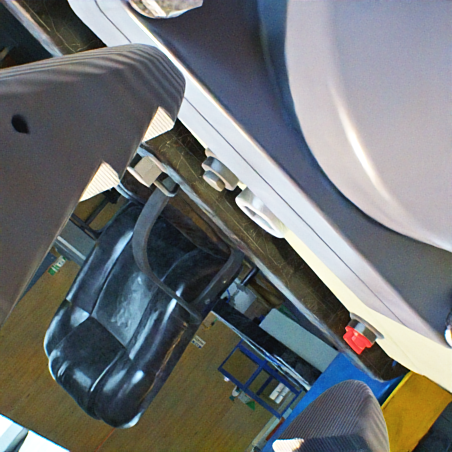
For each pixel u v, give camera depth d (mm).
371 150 122
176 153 867
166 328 2165
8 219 53
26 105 58
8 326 7012
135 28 125
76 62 64
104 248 2447
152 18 122
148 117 68
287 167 139
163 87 71
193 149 879
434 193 123
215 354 8653
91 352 2337
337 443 81
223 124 138
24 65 60
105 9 129
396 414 2179
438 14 107
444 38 107
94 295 2437
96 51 67
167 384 8398
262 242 992
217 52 128
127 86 67
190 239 2147
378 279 156
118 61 68
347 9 113
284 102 134
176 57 125
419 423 2268
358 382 88
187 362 8451
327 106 123
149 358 2174
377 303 177
